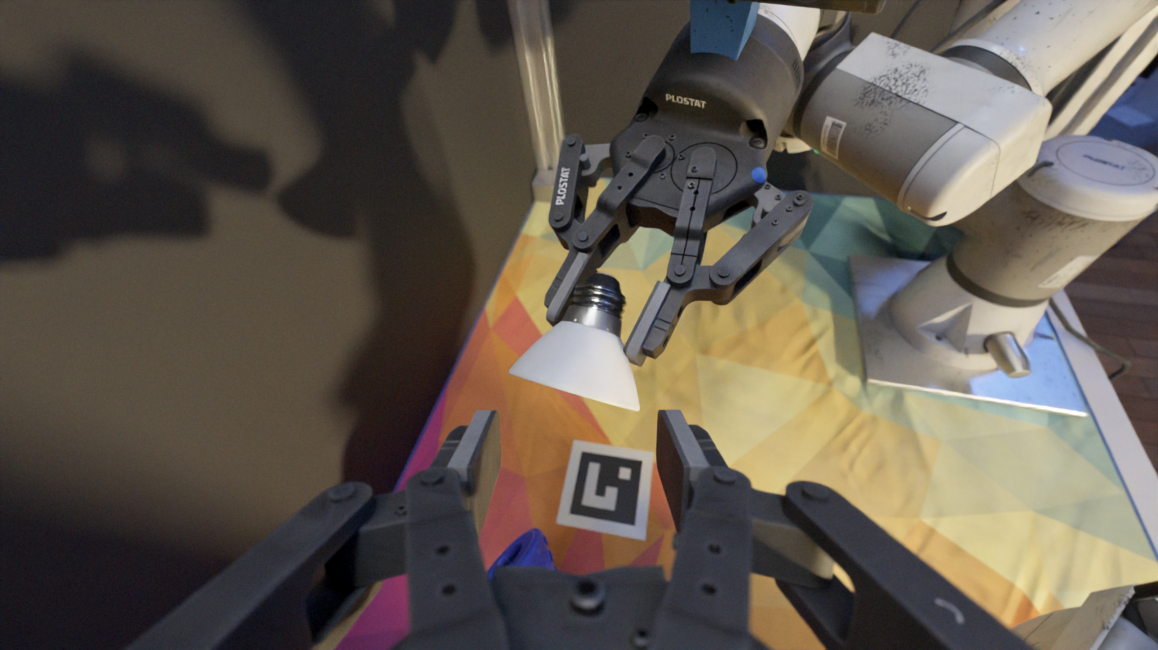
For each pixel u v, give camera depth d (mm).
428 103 420
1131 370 1315
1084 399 451
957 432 442
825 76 288
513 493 446
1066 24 228
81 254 196
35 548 196
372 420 409
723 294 205
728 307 562
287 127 283
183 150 229
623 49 585
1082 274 1538
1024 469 416
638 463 452
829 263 591
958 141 233
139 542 236
